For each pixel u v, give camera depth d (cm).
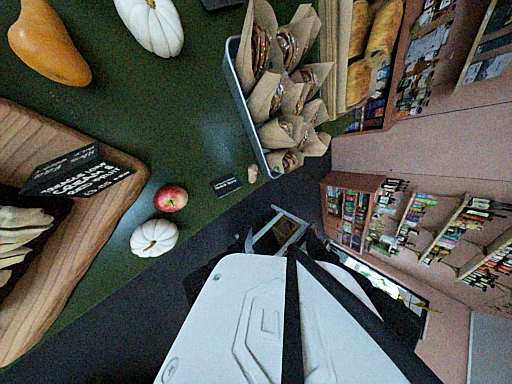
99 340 105.9
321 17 30.4
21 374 84.6
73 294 28.1
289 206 222.4
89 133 23.8
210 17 29.7
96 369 110.2
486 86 111.4
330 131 48.1
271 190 183.9
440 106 134.2
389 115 130.8
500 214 142.5
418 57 105.2
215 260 10.9
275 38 26.9
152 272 116.7
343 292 5.1
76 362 100.6
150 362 139.8
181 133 32.2
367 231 245.1
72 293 28.0
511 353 168.4
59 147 20.2
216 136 37.4
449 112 132.2
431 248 198.1
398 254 270.2
